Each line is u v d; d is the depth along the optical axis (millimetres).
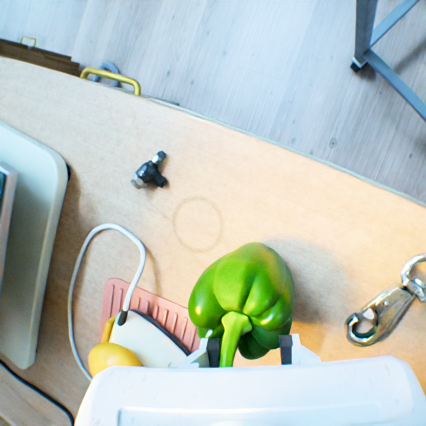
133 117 352
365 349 311
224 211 336
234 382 196
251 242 310
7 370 513
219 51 1185
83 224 399
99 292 409
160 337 361
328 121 1106
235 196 329
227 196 332
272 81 1144
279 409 173
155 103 342
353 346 314
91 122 371
